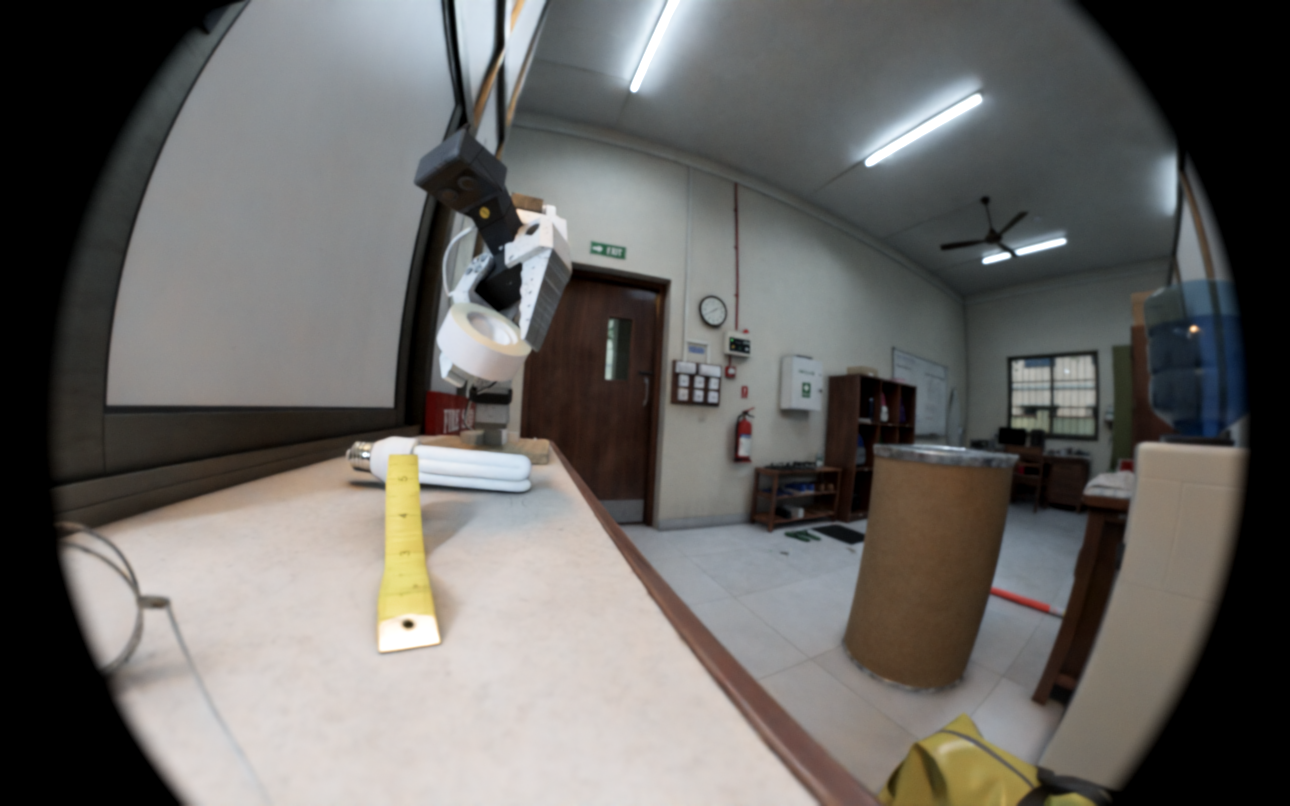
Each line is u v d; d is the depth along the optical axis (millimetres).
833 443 3316
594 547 172
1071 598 617
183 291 109
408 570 117
